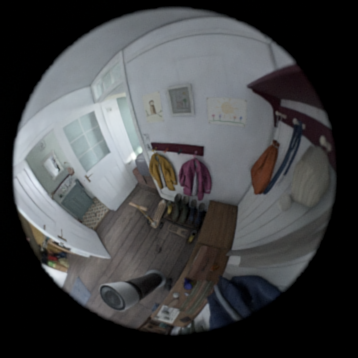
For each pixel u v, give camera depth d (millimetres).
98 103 912
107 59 307
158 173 1254
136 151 2736
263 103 316
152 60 381
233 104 447
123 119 1996
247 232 504
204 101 529
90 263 644
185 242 1134
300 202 90
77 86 413
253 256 205
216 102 495
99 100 851
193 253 693
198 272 405
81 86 489
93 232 1132
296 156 166
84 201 1512
